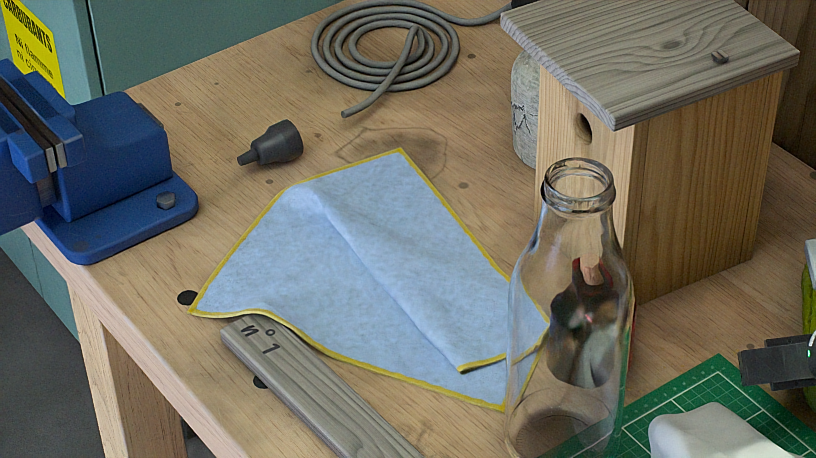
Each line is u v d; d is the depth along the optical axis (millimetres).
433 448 1188
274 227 1382
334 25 1613
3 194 1312
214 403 1227
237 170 1448
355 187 1421
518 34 1218
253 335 1262
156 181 1406
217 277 1334
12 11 1975
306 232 1376
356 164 1447
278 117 1508
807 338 1148
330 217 1372
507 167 1444
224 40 1942
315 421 1191
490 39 1602
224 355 1267
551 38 1205
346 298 1312
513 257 1350
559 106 1262
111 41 1837
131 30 1847
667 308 1299
